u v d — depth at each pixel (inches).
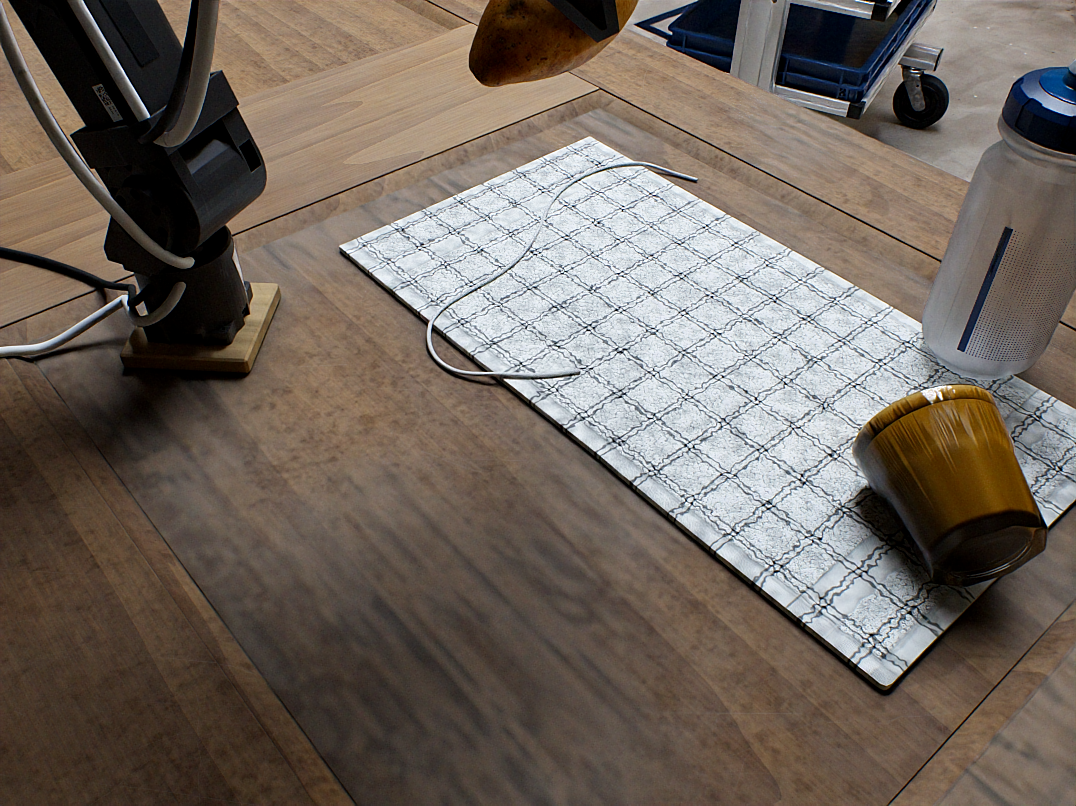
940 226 27.86
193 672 17.23
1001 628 18.48
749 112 32.87
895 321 24.99
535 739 16.75
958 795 15.71
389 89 33.92
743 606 18.80
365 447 21.83
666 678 17.65
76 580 18.65
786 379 23.33
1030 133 19.11
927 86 89.21
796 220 28.75
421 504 20.62
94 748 16.18
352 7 40.22
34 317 24.63
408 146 31.00
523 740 16.76
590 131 32.63
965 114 94.48
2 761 16.00
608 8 15.02
